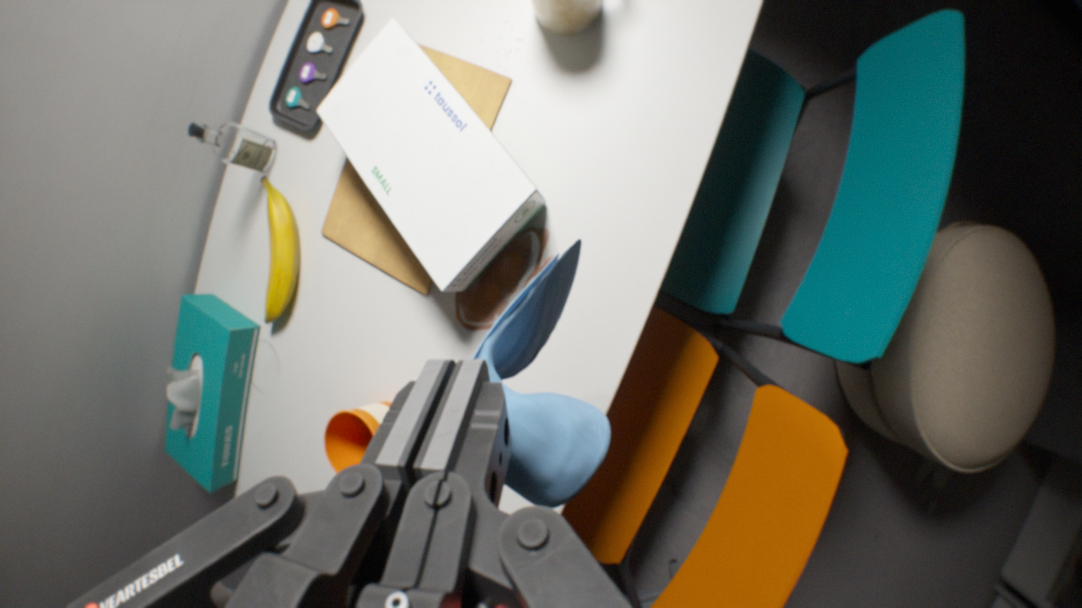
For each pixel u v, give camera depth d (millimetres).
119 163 386
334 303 518
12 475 322
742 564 473
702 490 1177
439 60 477
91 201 365
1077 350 684
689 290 735
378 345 510
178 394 469
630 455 772
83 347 405
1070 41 848
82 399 418
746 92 703
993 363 627
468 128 403
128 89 362
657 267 455
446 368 109
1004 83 933
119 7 309
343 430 463
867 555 1096
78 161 332
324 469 534
